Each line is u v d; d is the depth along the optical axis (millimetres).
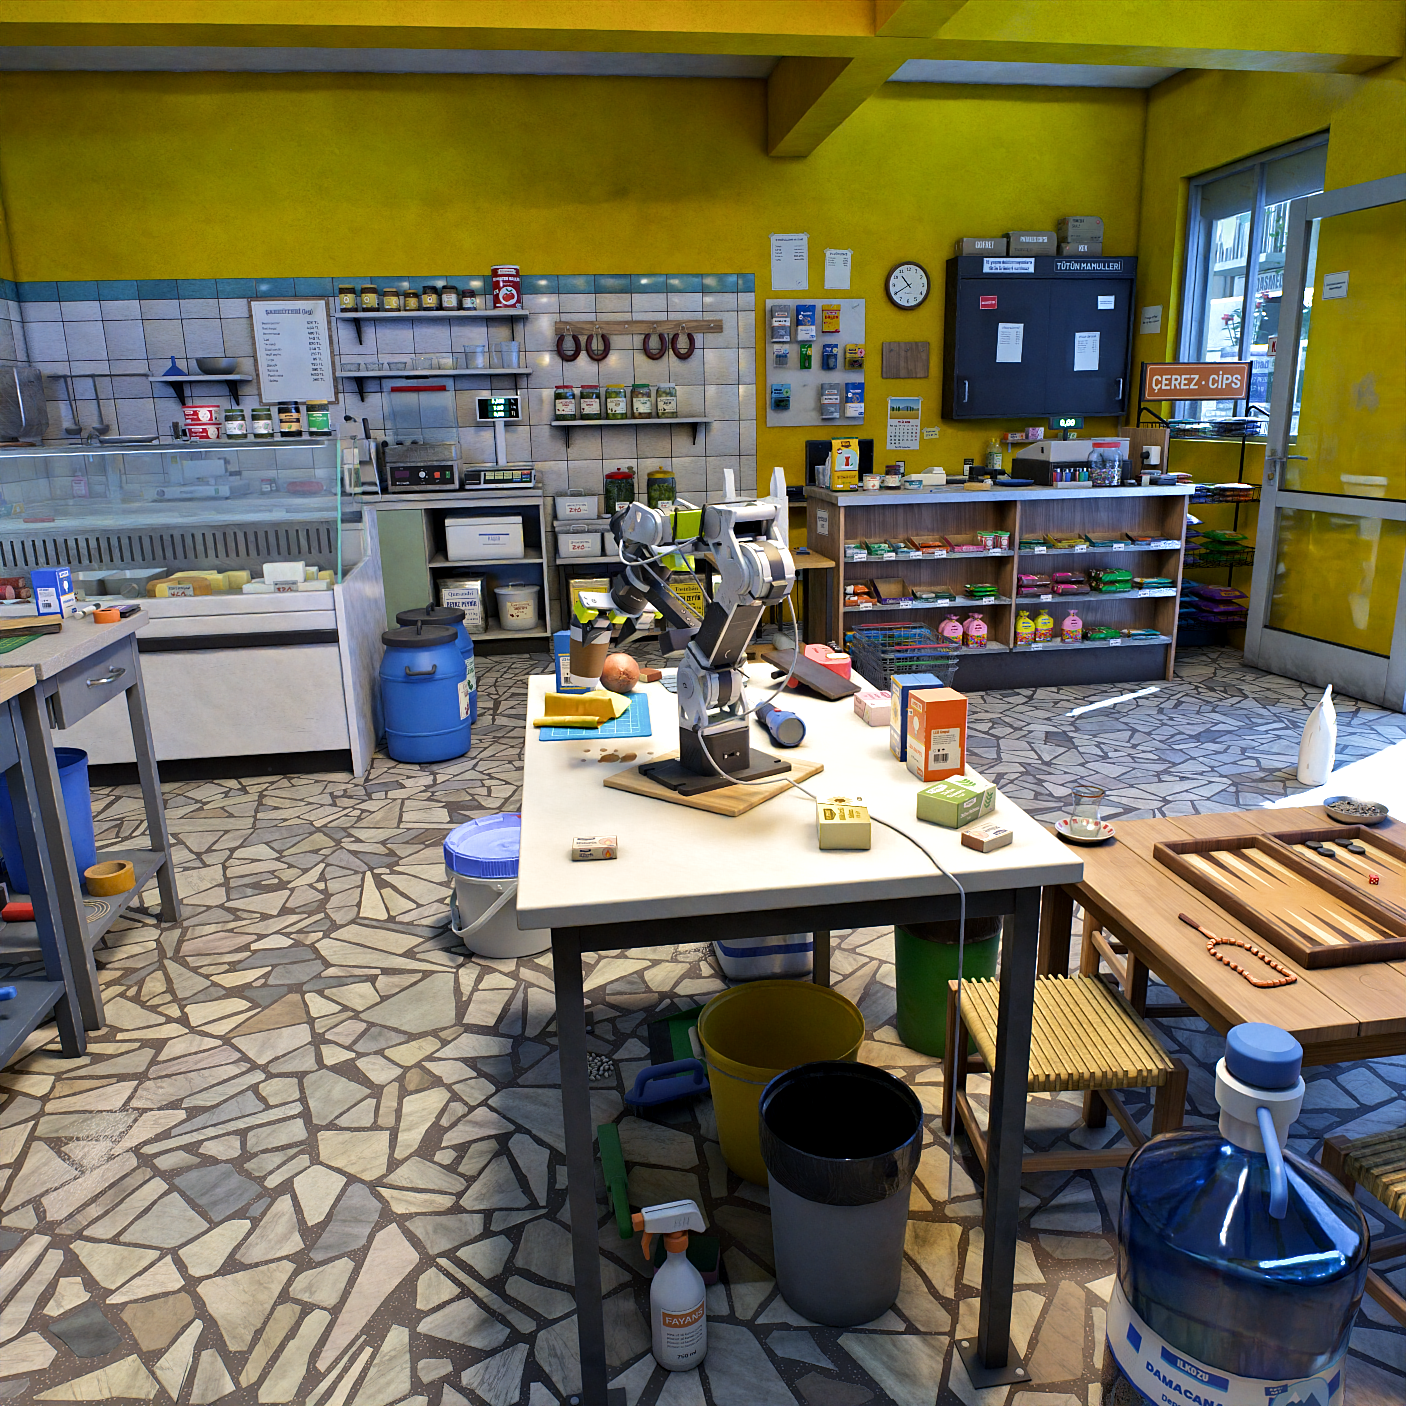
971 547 4722
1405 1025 1371
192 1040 2278
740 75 5759
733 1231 1716
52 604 2553
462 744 4121
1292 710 4508
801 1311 1548
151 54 5153
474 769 3994
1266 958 1502
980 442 6498
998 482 4898
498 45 4007
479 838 2709
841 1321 1525
